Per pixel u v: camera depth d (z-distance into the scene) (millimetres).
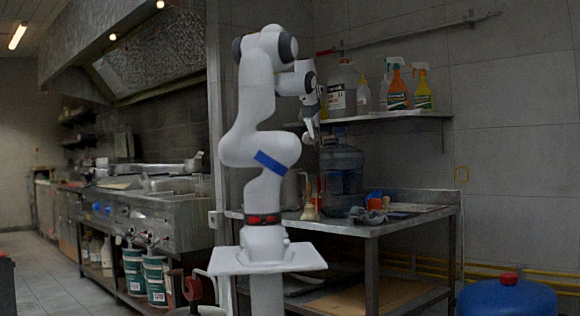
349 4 2475
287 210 2162
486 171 1934
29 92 6818
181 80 3718
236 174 2313
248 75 1335
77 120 6173
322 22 2638
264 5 2444
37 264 4500
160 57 3600
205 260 2637
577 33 1577
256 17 2406
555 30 1649
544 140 1725
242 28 2344
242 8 2344
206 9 2329
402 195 2255
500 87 1861
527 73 1762
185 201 2387
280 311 1393
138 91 4274
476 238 1981
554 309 1382
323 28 2634
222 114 2258
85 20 2978
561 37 1632
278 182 1385
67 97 6980
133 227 2756
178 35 3224
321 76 2669
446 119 2075
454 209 1971
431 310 2171
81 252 4457
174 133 4078
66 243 4960
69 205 4509
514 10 1778
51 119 7091
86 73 4727
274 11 2491
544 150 1727
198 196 2676
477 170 1968
